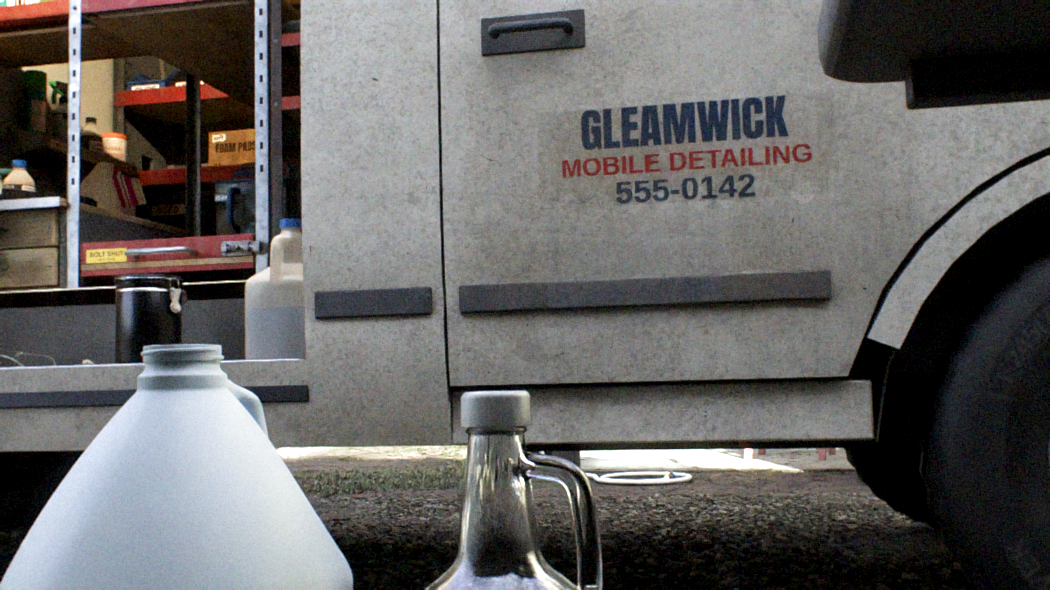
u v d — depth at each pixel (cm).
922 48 60.3
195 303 226.2
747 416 176.3
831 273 171.7
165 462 45.0
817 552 305.0
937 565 280.5
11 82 317.3
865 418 172.5
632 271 178.2
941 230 168.1
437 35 188.4
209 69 288.6
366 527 381.7
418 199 186.1
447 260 184.6
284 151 352.6
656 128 178.4
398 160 187.4
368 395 188.1
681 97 178.0
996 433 163.1
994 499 162.6
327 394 189.6
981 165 167.5
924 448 180.6
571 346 180.3
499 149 183.8
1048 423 163.9
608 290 178.4
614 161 179.4
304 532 46.8
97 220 249.9
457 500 457.5
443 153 185.8
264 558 44.3
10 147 313.8
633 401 180.3
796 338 172.8
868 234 170.6
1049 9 54.2
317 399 190.1
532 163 182.4
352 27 191.2
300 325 200.7
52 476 393.0
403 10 189.6
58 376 200.0
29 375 201.2
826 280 171.3
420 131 187.0
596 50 181.6
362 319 187.7
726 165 175.6
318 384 189.8
